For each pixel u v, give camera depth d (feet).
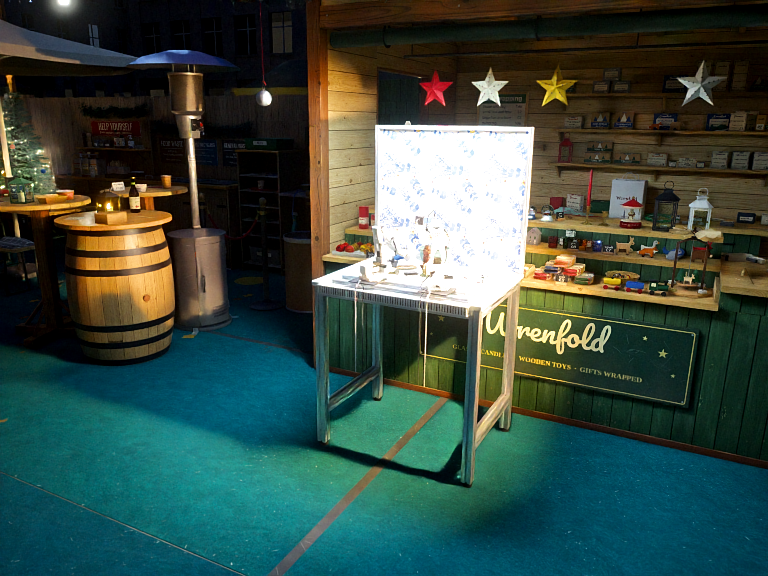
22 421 11.159
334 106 12.658
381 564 7.652
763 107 15.130
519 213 10.103
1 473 9.527
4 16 26.899
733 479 9.554
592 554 7.865
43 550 7.842
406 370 12.575
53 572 7.465
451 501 8.933
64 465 9.761
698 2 8.867
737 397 9.817
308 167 21.905
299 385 12.782
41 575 7.414
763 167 15.050
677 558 7.807
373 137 14.317
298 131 21.762
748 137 15.415
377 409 11.754
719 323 9.692
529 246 11.927
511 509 8.762
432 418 11.421
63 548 7.882
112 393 12.328
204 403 11.933
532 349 11.178
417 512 8.675
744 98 15.267
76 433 10.753
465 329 11.705
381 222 11.349
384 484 9.335
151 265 13.437
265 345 15.026
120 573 7.459
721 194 15.971
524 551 7.908
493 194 10.235
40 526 8.301
